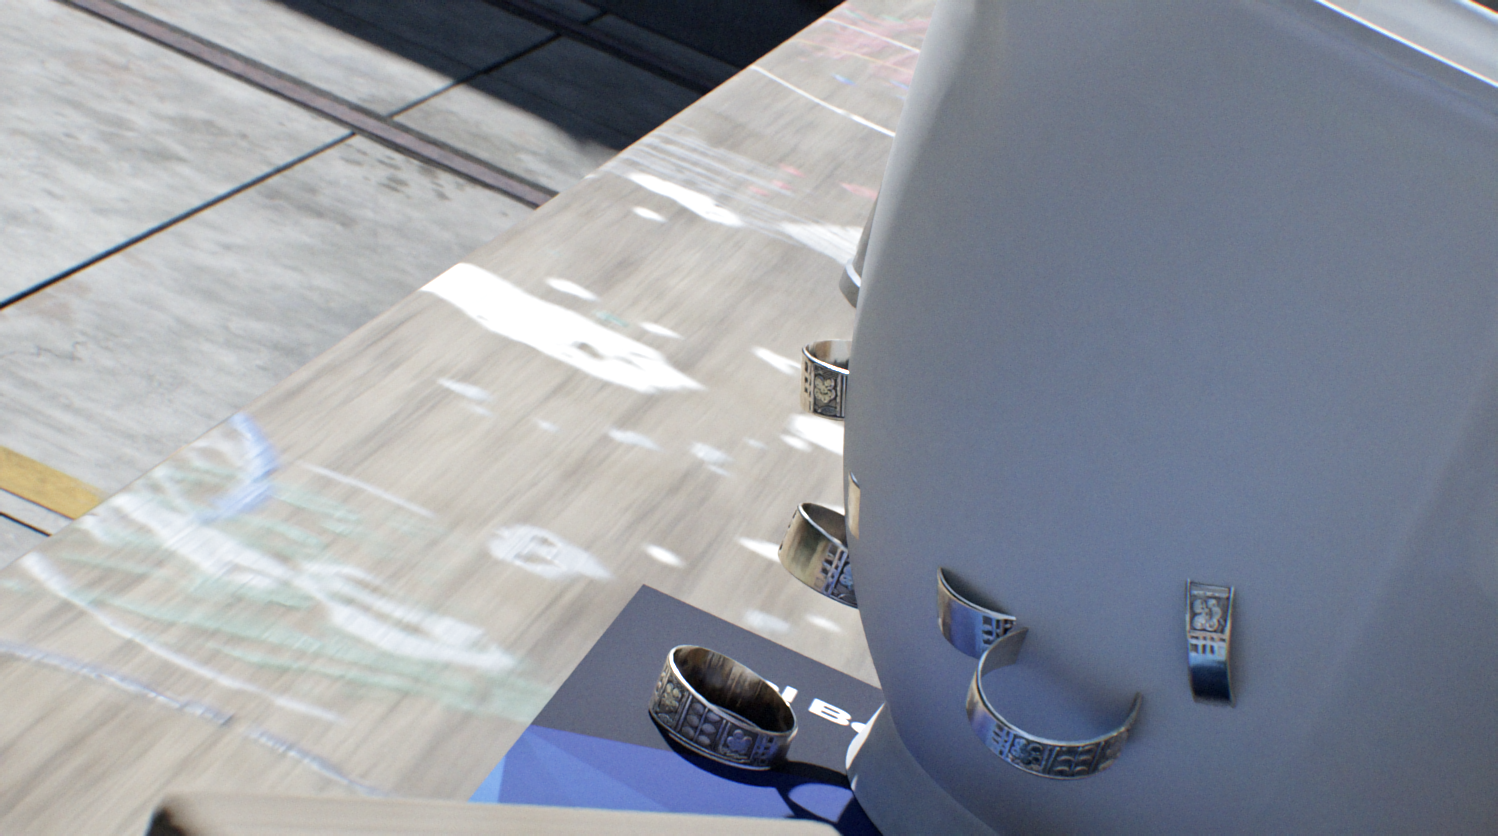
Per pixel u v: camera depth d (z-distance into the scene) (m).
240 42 4.191
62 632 0.438
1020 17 0.423
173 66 3.970
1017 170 0.428
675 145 0.819
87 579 0.456
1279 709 0.423
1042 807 0.449
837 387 0.477
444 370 0.595
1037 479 0.429
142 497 0.490
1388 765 0.425
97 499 2.691
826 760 0.490
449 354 0.604
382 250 3.611
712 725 0.474
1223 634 0.417
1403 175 0.400
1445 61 0.393
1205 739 0.428
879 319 0.456
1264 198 0.406
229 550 0.484
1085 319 0.421
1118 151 0.417
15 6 3.950
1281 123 0.405
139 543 0.474
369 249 3.597
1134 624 0.426
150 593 0.460
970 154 0.437
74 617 0.444
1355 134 0.401
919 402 0.445
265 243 3.478
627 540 0.550
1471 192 0.398
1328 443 0.409
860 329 0.466
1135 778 0.436
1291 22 0.403
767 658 0.519
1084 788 0.441
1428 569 0.412
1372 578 0.413
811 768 0.485
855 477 0.465
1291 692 0.422
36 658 0.428
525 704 0.473
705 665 0.490
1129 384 0.418
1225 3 0.408
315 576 0.487
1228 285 0.410
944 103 0.446
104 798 0.400
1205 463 0.415
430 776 0.440
